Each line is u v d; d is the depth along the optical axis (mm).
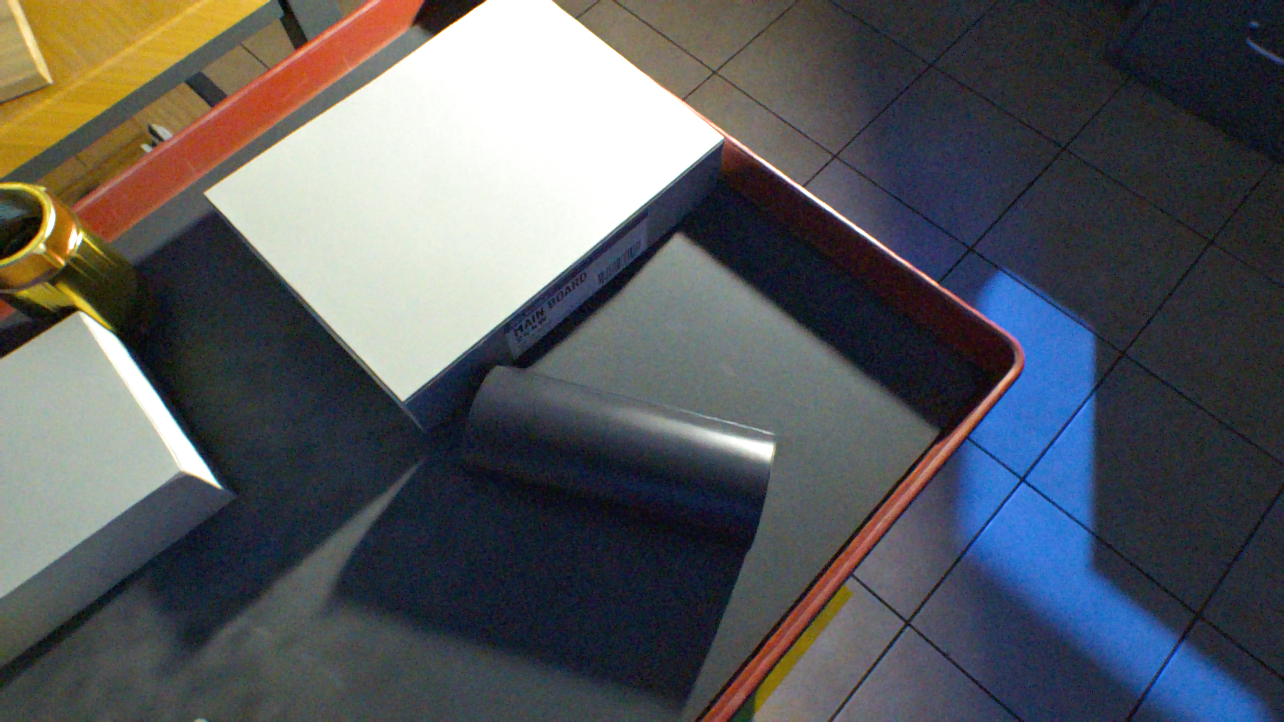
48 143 540
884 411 454
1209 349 1346
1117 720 1124
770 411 454
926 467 412
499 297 428
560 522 430
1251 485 1255
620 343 472
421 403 418
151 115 1301
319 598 415
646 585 417
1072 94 1559
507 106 478
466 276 433
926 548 1219
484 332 419
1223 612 1180
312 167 461
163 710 395
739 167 501
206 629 410
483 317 423
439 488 438
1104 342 1353
